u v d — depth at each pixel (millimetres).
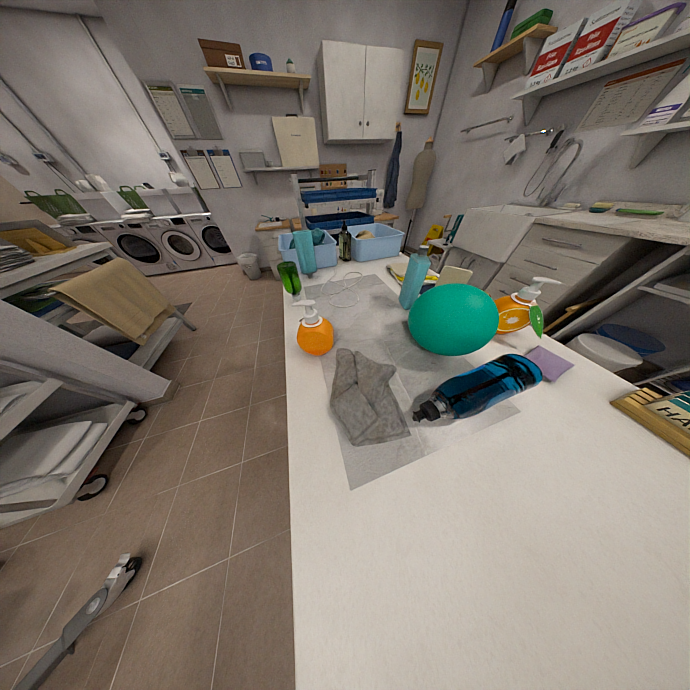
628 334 1085
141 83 1343
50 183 2259
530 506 214
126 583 585
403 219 2825
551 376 334
